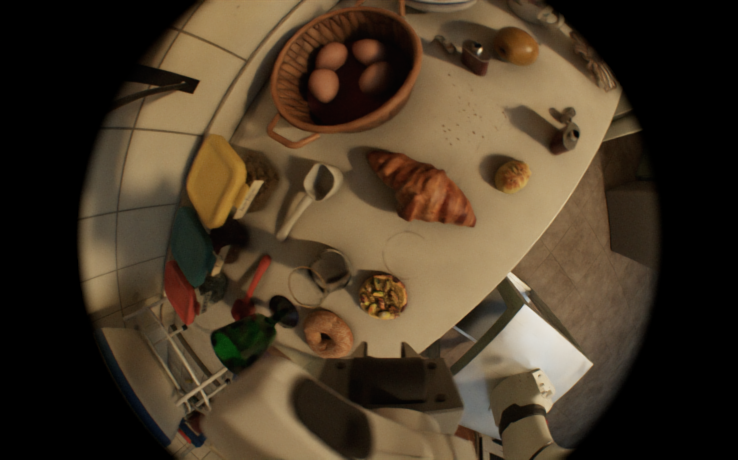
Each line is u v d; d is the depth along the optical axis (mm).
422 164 264
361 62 260
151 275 385
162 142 243
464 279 304
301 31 229
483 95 253
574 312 989
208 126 312
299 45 250
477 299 303
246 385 52
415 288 324
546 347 416
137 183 238
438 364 142
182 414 263
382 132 300
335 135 318
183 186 355
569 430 1041
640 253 558
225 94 295
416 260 318
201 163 260
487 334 493
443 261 308
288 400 52
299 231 358
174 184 325
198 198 271
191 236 288
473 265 298
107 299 252
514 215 272
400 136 295
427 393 114
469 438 1063
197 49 178
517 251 277
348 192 327
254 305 409
